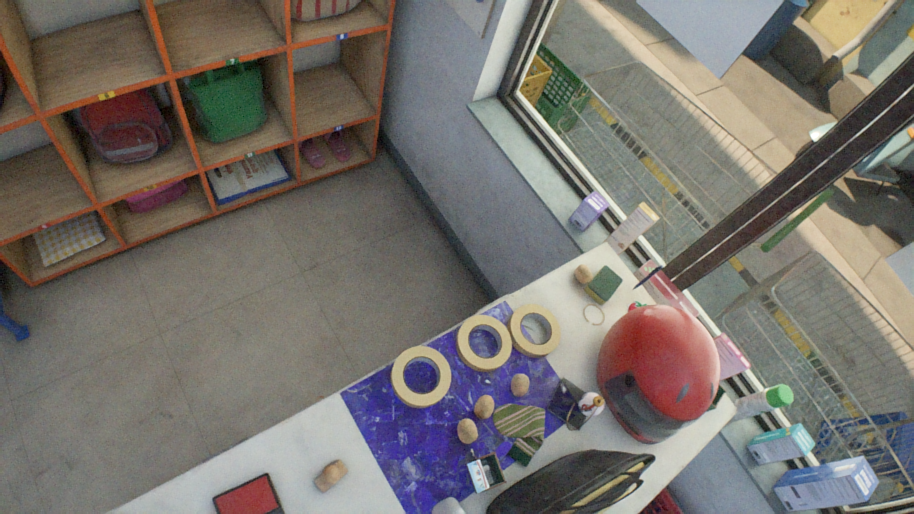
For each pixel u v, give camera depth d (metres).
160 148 1.698
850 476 0.987
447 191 2.093
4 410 1.469
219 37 1.468
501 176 1.709
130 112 1.509
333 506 0.869
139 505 0.786
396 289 2.087
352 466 0.912
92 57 1.314
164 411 1.629
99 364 1.644
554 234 1.587
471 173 1.869
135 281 1.830
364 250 2.146
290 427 0.921
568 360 1.136
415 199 2.355
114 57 1.333
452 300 2.125
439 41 1.697
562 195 1.552
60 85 1.239
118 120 1.508
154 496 0.800
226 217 2.066
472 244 2.093
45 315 1.671
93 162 1.641
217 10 1.530
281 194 2.190
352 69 2.102
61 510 1.379
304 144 2.247
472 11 1.462
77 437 1.506
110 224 1.680
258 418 1.700
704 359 0.932
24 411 1.491
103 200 1.580
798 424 1.138
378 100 2.005
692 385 0.917
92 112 1.444
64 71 1.266
